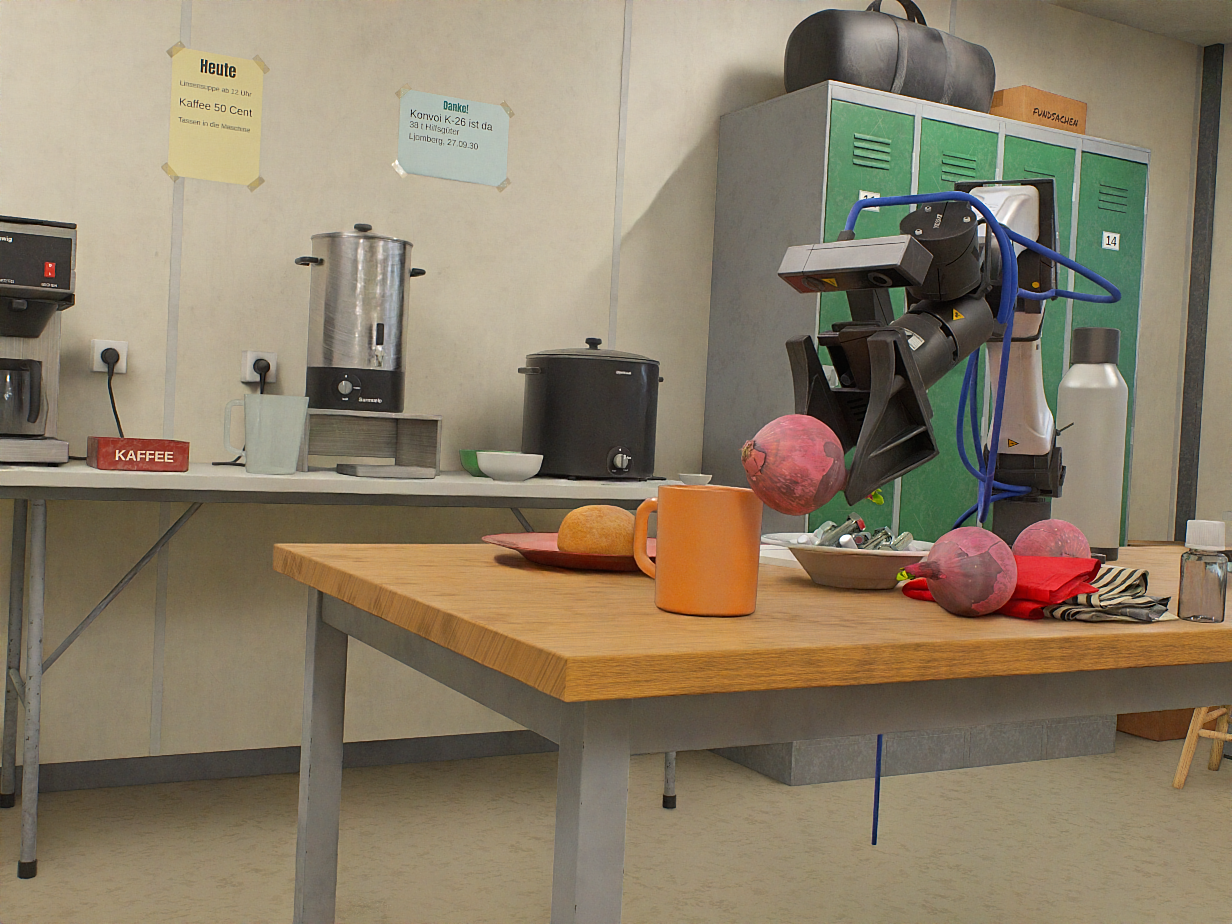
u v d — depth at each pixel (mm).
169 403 3093
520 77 3485
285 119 3195
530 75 3499
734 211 3692
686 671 823
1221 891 2727
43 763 2999
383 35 3302
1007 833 3063
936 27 4158
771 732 900
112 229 3018
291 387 3231
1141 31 4601
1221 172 4714
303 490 2608
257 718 3228
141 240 3049
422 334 3387
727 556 980
